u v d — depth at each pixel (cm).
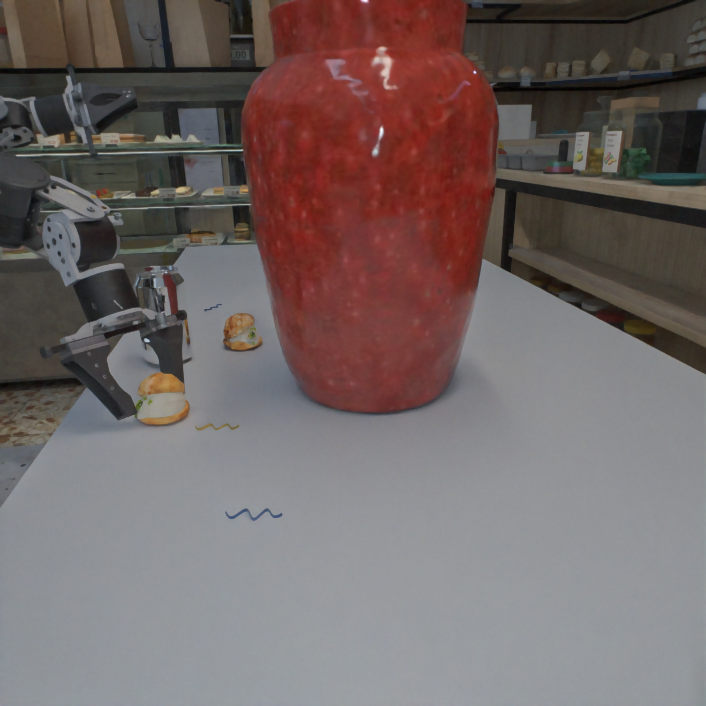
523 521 44.9
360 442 57.2
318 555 41.7
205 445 57.2
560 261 151.3
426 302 56.1
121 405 59.5
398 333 56.5
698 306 109.3
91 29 220.0
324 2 48.9
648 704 30.3
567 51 451.7
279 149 51.5
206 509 47.2
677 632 34.6
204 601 37.7
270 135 51.7
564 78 399.2
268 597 37.9
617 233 141.8
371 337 56.6
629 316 139.2
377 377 59.0
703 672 32.0
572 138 220.7
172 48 222.3
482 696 30.9
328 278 54.5
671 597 37.2
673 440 56.2
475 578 39.2
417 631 35.1
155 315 65.2
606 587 38.1
